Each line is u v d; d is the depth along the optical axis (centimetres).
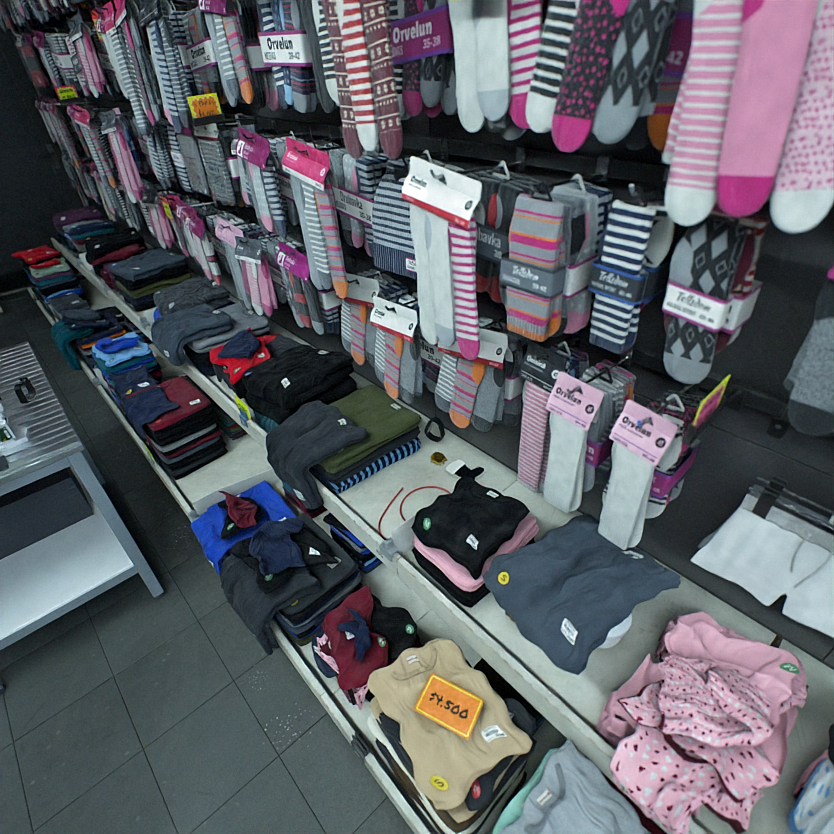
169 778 144.3
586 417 93.8
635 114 66.5
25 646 178.8
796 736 92.5
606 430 103.3
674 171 64.8
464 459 157.8
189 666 170.7
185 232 229.5
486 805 90.5
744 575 92.2
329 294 166.0
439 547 114.9
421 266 103.7
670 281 77.6
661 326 97.6
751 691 86.4
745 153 58.1
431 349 133.3
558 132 74.9
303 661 132.6
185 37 169.9
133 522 224.7
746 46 53.7
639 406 85.6
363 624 123.5
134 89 185.2
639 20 61.5
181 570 202.7
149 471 251.9
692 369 81.1
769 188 58.2
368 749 113.4
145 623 184.3
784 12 50.6
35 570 177.3
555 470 105.9
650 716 85.3
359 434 142.5
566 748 92.3
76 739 153.6
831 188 55.0
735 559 91.6
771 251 78.7
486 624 113.0
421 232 98.9
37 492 180.1
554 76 72.4
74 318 263.3
